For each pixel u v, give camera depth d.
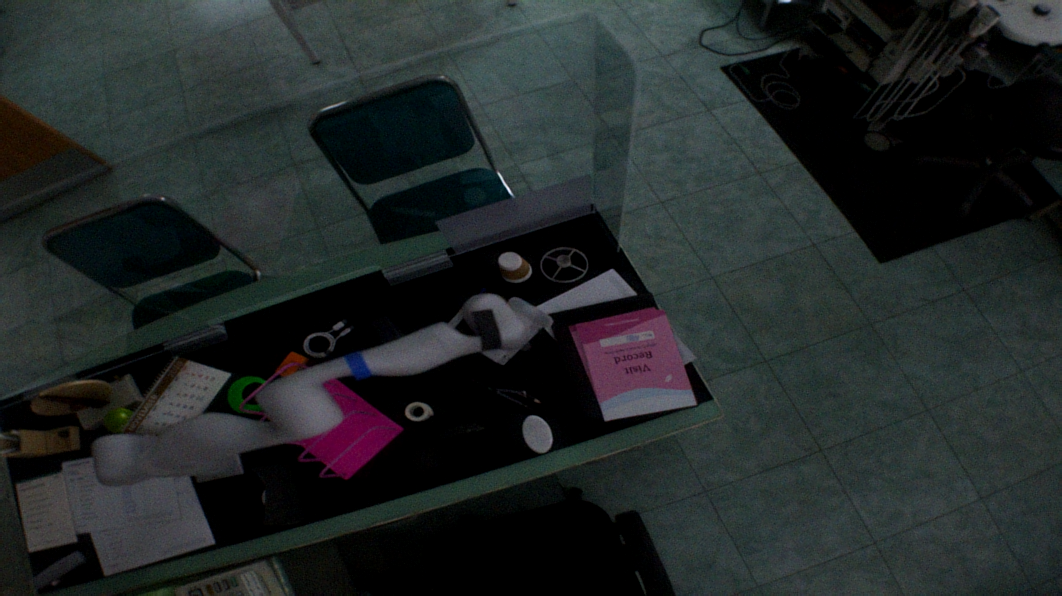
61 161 2.265
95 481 1.235
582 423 1.203
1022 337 1.896
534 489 1.876
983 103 1.997
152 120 2.540
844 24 1.948
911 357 1.911
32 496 1.232
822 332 1.966
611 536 1.415
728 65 2.362
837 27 2.008
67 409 1.204
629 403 1.188
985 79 1.990
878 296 1.990
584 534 1.415
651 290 2.065
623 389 1.199
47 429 1.292
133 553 1.175
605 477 1.871
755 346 1.970
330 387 1.253
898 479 1.786
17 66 2.805
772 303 2.014
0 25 2.958
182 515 1.197
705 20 2.462
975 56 1.867
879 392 1.883
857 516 1.761
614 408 1.188
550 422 1.209
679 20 2.472
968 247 2.021
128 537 1.188
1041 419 1.799
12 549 1.928
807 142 2.208
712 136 2.253
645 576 1.191
